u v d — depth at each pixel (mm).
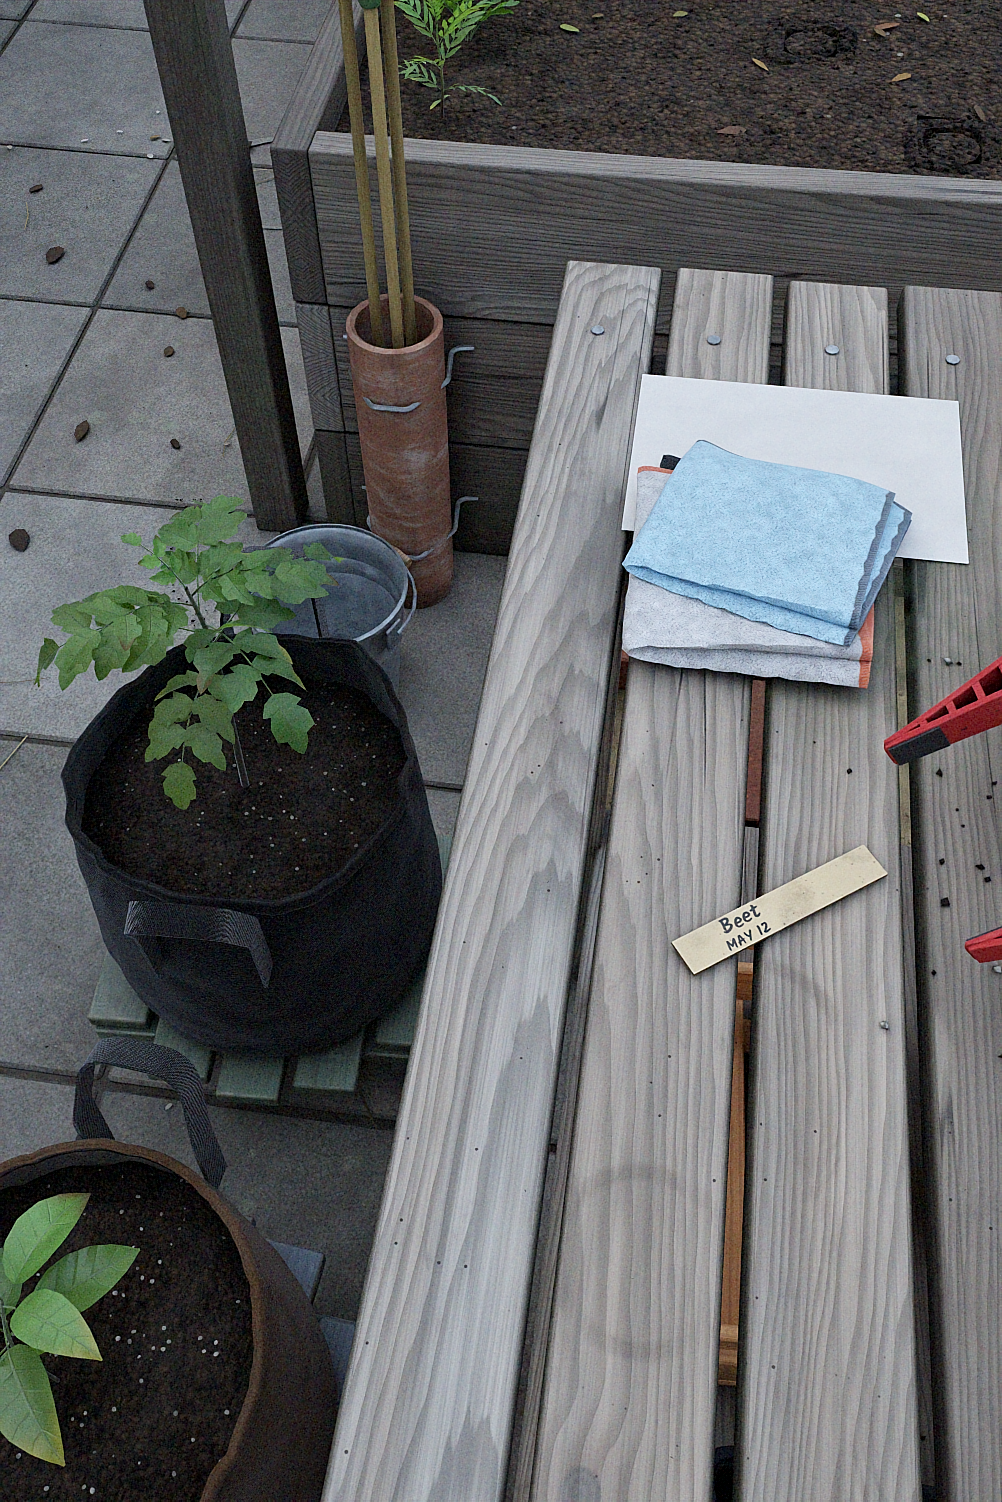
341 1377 1126
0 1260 871
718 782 623
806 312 820
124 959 1191
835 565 664
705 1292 494
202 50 1306
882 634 673
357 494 1749
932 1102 536
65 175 2320
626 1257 501
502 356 1542
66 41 2570
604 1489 458
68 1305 773
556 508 726
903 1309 490
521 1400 1211
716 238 1382
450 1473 461
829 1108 533
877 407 768
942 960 570
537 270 1443
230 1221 907
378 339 1471
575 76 1521
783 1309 490
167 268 2171
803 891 585
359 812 1173
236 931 1014
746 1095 1101
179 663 1227
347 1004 1218
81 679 1688
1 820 1568
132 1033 1323
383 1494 458
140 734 1219
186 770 1023
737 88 1498
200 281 2152
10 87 2479
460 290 1477
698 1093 537
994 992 562
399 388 1459
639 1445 465
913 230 1345
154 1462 884
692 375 788
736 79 1509
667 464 730
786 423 761
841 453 747
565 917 583
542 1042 550
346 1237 1293
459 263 1450
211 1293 940
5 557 1808
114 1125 1358
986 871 595
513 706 649
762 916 578
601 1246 503
